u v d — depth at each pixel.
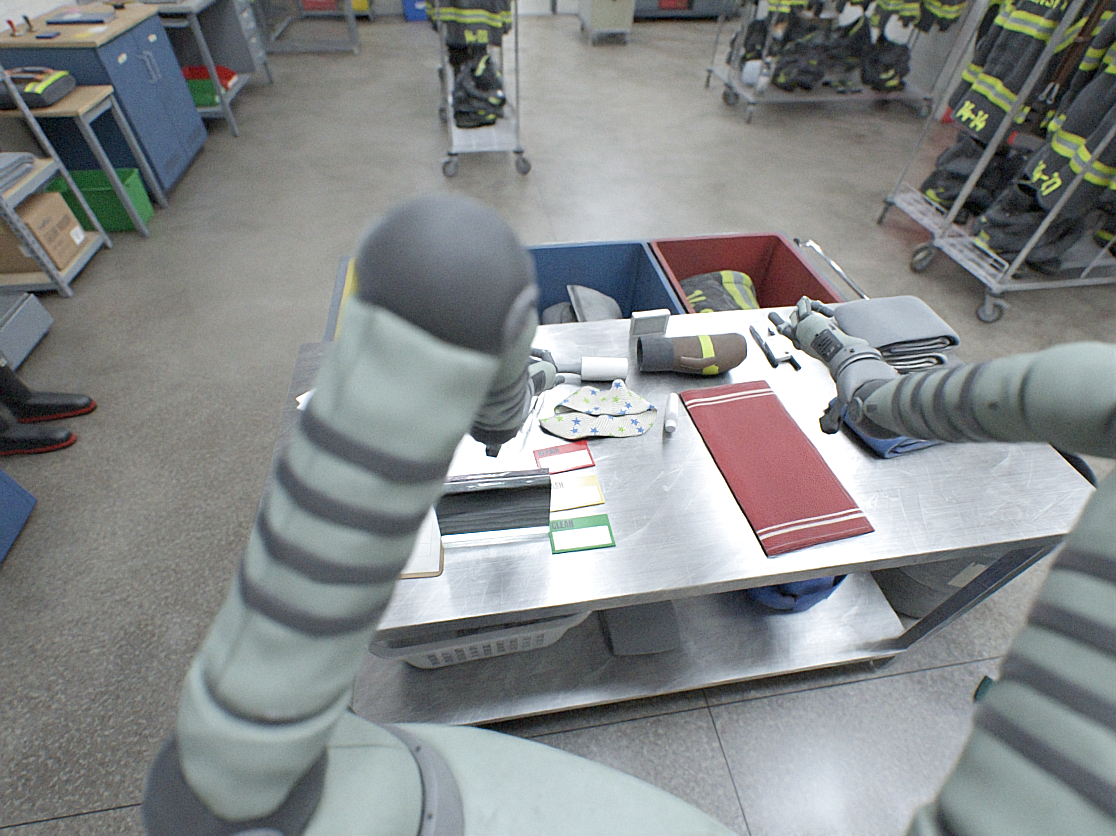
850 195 4.011
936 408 0.527
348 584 0.311
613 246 1.843
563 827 0.528
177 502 2.011
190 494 2.037
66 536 1.902
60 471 2.097
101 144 3.354
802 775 1.456
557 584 0.869
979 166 2.931
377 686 1.401
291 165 4.153
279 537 0.302
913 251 3.310
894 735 1.528
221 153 4.283
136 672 1.597
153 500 2.015
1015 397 0.436
